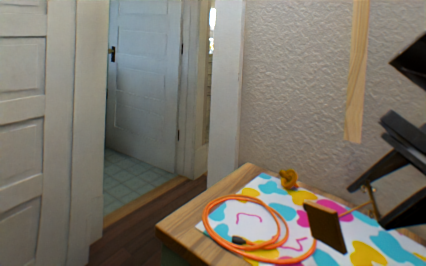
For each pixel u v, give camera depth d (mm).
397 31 621
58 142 1408
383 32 635
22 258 1348
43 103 1343
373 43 647
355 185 356
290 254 514
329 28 702
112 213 1999
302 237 553
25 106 1285
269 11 795
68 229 1520
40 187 1357
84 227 1593
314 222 312
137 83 2765
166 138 2568
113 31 2935
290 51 760
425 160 339
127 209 2046
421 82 370
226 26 856
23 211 1318
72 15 1467
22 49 1268
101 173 1774
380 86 639
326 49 707
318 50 718
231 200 649
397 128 359
